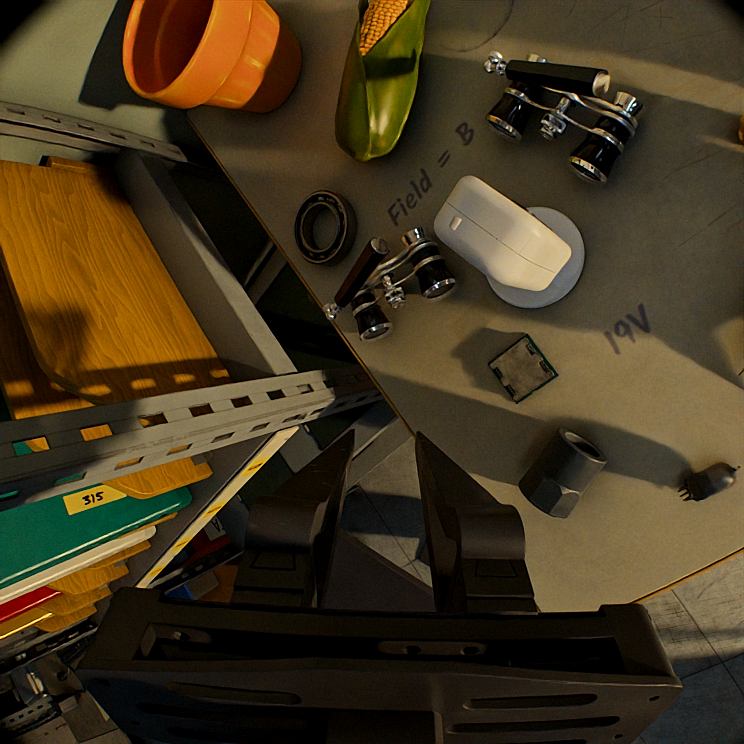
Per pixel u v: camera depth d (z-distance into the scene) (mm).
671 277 288
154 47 387
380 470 1371
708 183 268
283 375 410
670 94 270
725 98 253
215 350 449
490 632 110
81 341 349
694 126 266
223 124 487
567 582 353
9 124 393
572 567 349
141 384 365
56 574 456
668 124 274
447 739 109
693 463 295
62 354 330
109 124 481
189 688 99
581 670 124
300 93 426
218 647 112
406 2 315
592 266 314
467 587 120
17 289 334
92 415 263
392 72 323
